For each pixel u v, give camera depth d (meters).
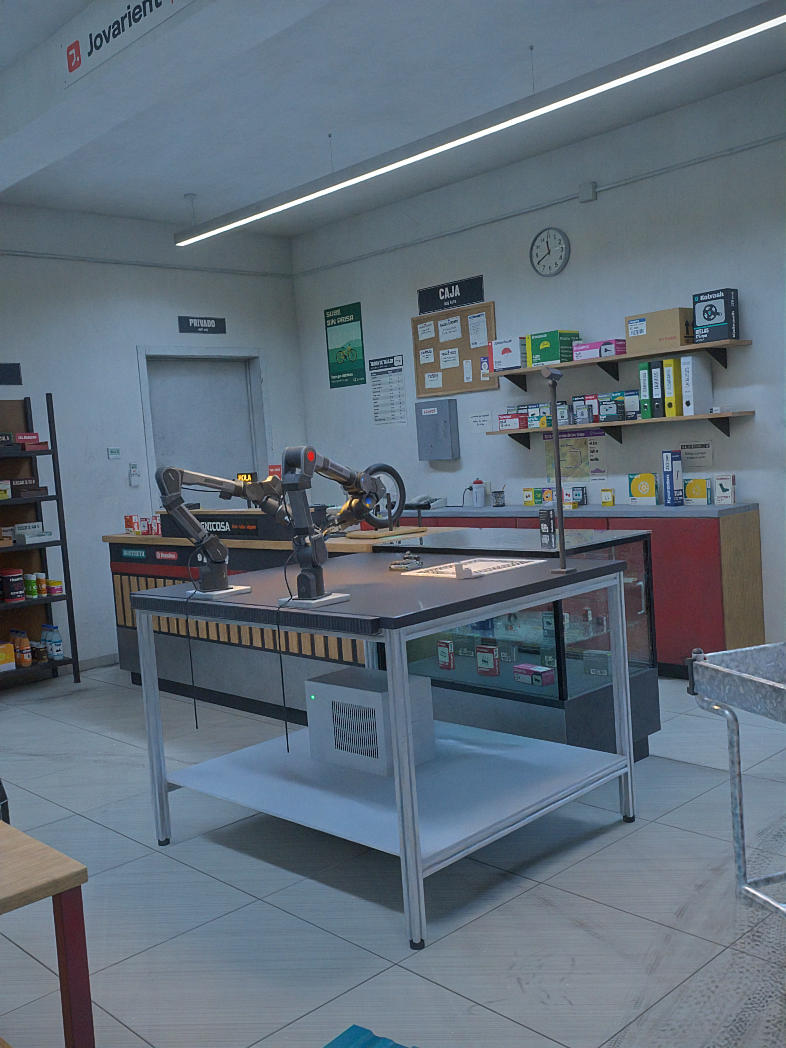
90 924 2.966
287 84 4.614
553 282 6.068
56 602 6.556
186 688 5.695
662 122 5.445
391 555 4.061
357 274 7.317
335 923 2.854
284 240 7.789
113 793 4.127
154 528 5.787
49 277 6.508
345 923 2.850
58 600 6.209
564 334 5.847
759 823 3.352
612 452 5.891
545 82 4.832
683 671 5.304
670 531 5.189
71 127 4.224
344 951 2.692
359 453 7.512
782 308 5.075
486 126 4.558
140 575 5.838
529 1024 2.305
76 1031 1.810
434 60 4.454
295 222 7.335
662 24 4.259
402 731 2.620
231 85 4.580
